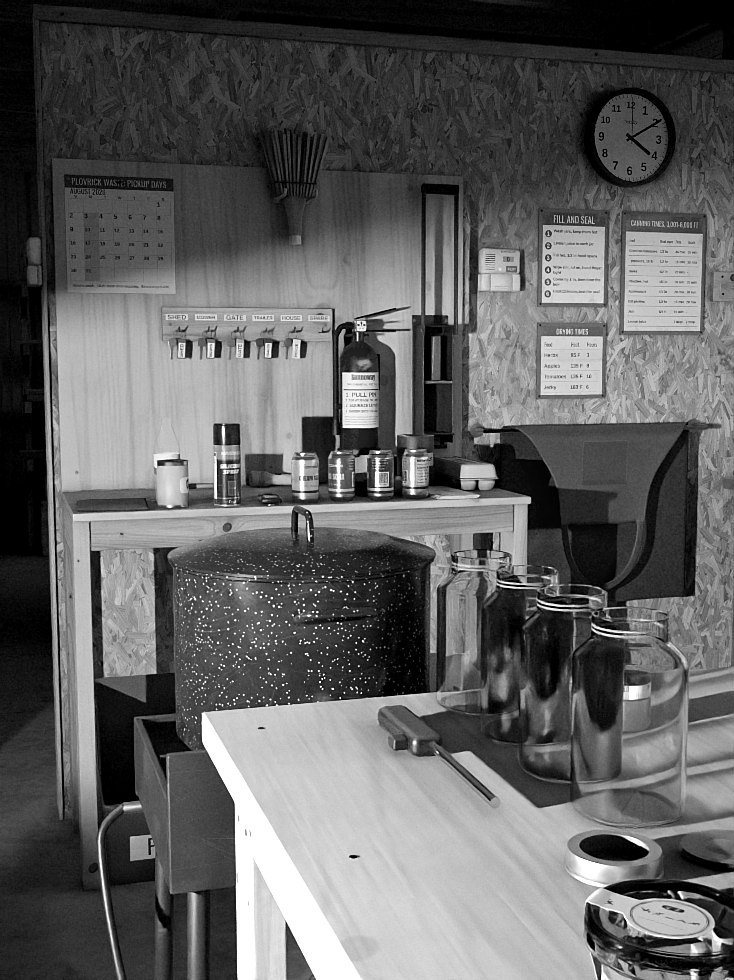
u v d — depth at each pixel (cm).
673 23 506.5
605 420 367.9
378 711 129.2
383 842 98.5
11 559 763.4
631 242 363.4
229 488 288.4
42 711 434.4
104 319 320.5
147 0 465.0
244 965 131.7
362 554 152.9
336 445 342.7
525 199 352.8
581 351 362.4
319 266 335.8
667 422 374.1
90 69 314.0
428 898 88.3
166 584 334.1
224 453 287.4
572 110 354.1
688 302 371.1
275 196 330.2
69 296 317.3
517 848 97.3
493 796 104.1
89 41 313.2
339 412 336.3
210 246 326.5
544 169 353.5
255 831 107.4
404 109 339.4
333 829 101.2
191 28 319.2
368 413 332.2
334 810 105.5
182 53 320.3
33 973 249.3
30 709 436.9
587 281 360.5
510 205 351.6
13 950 259.0
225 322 328.2
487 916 85.4
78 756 287.5
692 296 371.3
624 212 361.7
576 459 354.1
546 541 360.0
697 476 379.2
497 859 95.1
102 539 280.2
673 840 98.8
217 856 144.7
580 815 104.3
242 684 149.3
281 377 336.0
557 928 83.6
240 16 516.3
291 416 338.0
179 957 255.8
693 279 370.8
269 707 136.7
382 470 298.0
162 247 322.7
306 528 158.9
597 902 64.8
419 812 105.0
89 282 318.2
